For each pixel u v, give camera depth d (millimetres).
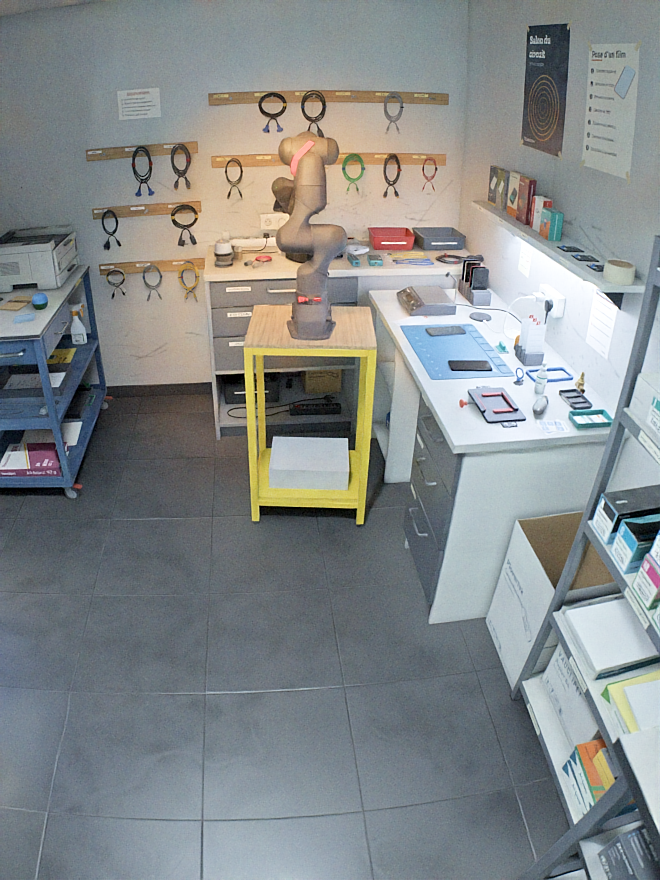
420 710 1702
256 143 2918
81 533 2502
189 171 2971
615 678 1252
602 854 814
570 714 1424
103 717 1706
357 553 2367
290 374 3513
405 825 1356
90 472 2898
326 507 2468
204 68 2733
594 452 1693
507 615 1811
